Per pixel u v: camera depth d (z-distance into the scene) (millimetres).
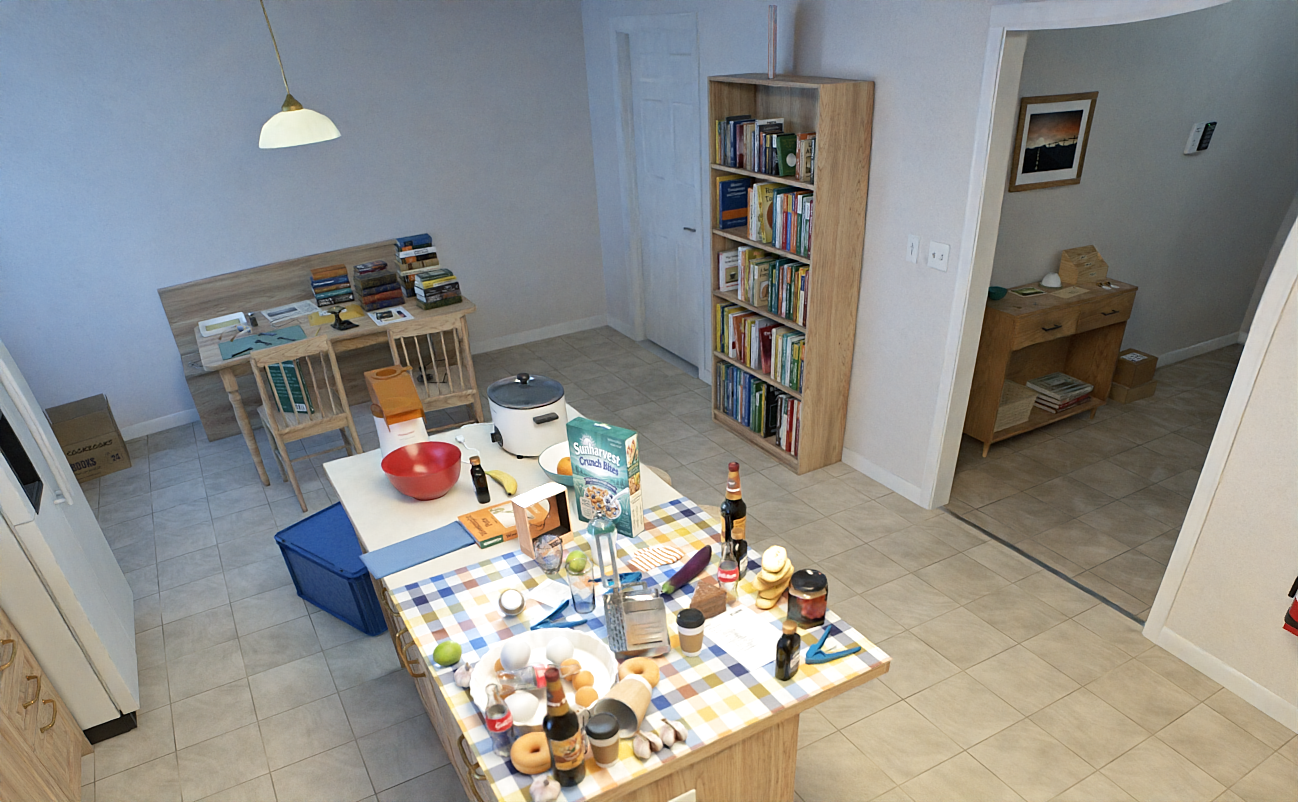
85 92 4323
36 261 4548
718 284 4544
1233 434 2633
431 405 4376
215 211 4859
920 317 3709
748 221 4115
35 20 4181
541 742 1596
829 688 1747
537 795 1498
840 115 3421
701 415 5127
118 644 3029
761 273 4195
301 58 4663
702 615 1788
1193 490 4135
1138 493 4127
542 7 5151
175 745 2981
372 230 5396
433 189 5450
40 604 2625
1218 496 2771
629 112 5316
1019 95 3700
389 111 5053
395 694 3156
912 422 3984
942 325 3613
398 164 5255
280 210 5047
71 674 2800
